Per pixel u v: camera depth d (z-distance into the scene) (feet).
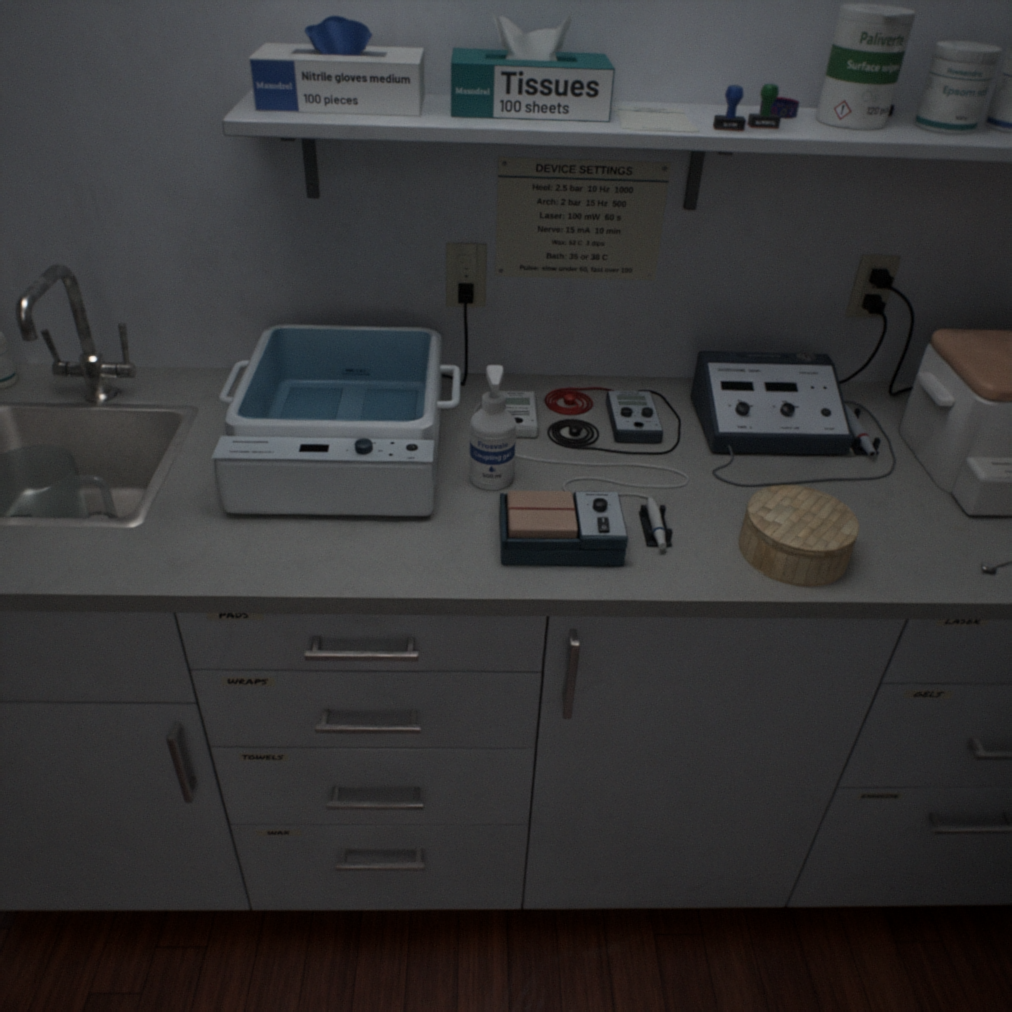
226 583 3.778
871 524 4.295
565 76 3.972
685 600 3.801
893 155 4.049
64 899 5.190
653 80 4.437
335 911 5.604
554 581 3.869
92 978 5.211
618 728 4.394
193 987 5.194
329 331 4.889
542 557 3.912
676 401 5.204
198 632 3.926
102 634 3.918
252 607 3.757
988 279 5.118
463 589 3.804
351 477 4.006
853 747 4.549
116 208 4.743
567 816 4.824
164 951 5.357
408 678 4.138
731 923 5.638
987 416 4.238
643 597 3.807
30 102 4.416
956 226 4.925
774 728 4.427
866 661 4.154
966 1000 5.298
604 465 4.611
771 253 4.992
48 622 3.866
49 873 5.025
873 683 4.247
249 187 4.697
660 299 5.140
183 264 4.938
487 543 4.065
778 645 4.074
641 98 4.486
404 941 5.466
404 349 4.967
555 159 4.647
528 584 3.847
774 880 5.269
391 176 4.684
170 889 5.154
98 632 3.910
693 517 4.286
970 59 3.990
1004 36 4.355
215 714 4.253
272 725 4.311
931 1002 5.282
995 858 5.197
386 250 4.923
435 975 5.307
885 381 5.504
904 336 5.323
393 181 4.699
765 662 4.139
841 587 3.909
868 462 4.746
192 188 4.692
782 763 4.598
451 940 5.483
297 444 4.042
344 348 4.953
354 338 4.918
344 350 4.960
